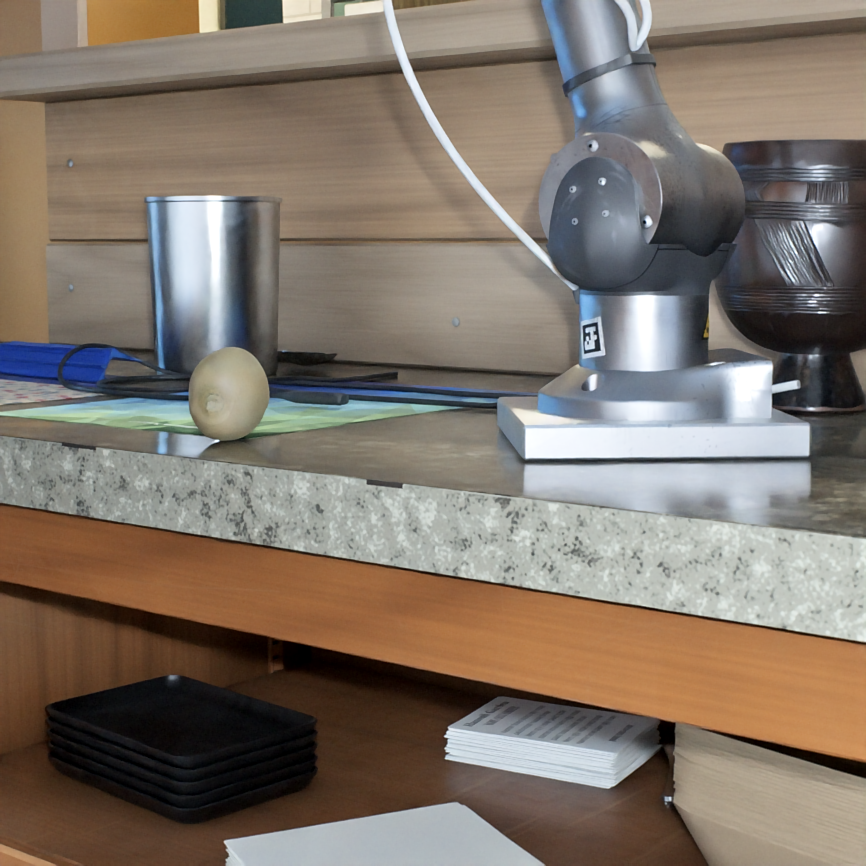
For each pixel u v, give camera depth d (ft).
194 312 3.899
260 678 4.378
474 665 2.285
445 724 3.958
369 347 4.334
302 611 2.488
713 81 3.631
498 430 2.854
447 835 3.063
